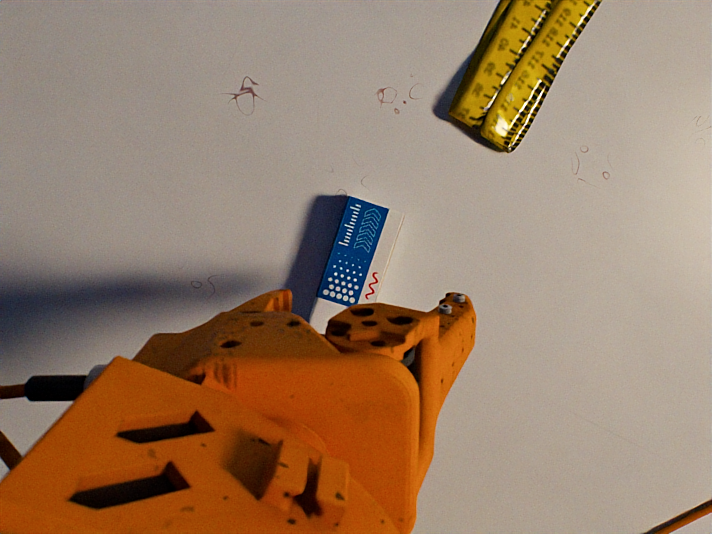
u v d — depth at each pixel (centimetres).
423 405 14.3
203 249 24.6
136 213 24.2
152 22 23.1
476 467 27.0
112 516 7.2
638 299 26.4
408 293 25.6
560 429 27.1
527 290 26.0
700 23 24.8
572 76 24.7
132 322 24.8
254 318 12.8
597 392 27.0
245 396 11.0
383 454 11.5
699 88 25.2
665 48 24.8
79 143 23.6
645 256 26.2
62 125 23.4
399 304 25.6
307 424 11.2
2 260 24.0
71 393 13.3
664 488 28.0
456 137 24.7
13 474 7.2
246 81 23.7
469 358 26.2
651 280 26.3
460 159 24.9
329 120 24.2
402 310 13.8
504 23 24.0
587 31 24.5
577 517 27.8
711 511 27.9
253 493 8.5
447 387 15.6
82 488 7.7
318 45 23.7
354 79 24.0
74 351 24.8
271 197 24.5
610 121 25.1
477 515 27.4
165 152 23.9
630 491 27.8
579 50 24.6
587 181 25.4
